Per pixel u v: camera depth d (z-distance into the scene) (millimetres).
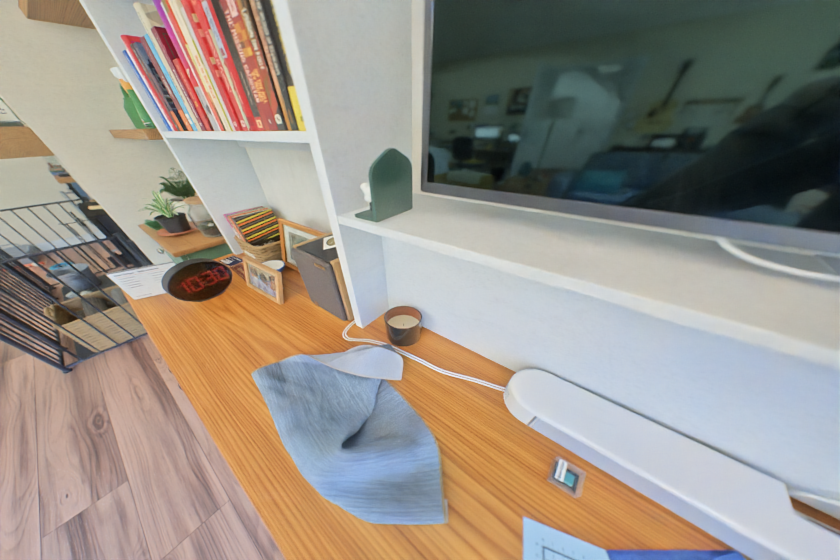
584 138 230
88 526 764
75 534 749
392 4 323
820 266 240
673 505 302
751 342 178
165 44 460
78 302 1409
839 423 244
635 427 351
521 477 350
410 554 290
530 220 366
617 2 179
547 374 426
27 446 961
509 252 279
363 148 386
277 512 324
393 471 355
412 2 341
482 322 474
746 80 166
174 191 1078
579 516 315
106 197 1079
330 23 281
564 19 198
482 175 306
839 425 245
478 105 267
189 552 713
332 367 488
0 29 771
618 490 336
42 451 945
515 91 241
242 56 349
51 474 881
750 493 287
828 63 147
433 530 307
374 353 518
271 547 718
